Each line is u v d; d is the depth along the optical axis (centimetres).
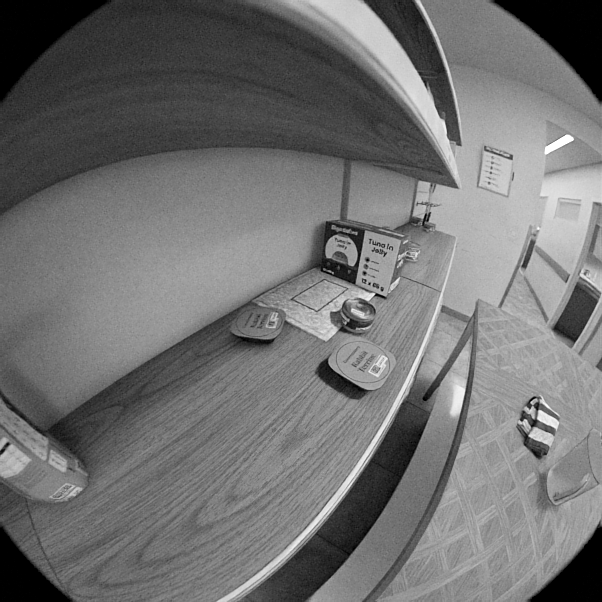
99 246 20.2
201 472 19.5
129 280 25.7
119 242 22.4
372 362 30.8
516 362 52.3
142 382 28.7
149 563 8.5
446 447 81.4
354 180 57.8
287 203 44.4
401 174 91.6
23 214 9.2
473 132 109.8
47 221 12.7
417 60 21.6
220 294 40.8
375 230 47.3
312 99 9.0
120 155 14.4
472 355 60.9
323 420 26.1
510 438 32.4
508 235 134.7
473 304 188.3
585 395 31.2
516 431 33.3
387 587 14.0
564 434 25.5
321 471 20.6
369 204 75.5
